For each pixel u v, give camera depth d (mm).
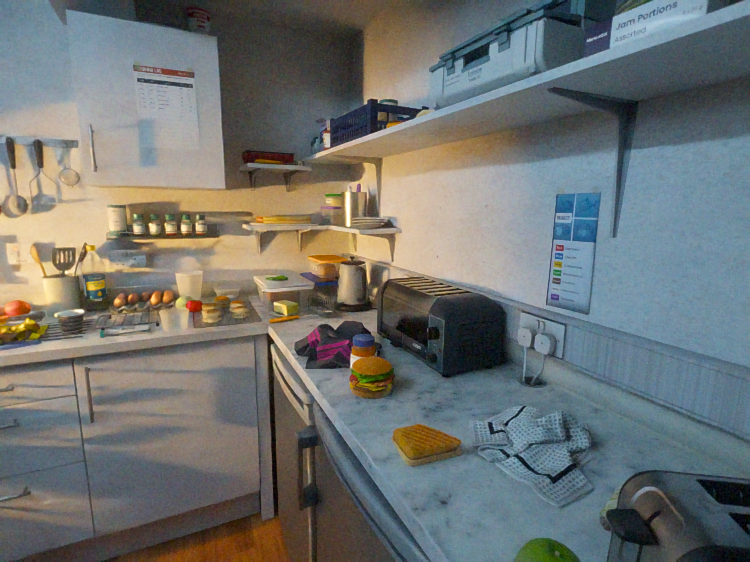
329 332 1328
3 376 1292
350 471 823
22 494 1332
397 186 1814
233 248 2086
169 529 1665
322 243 2293
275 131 2081
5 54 1591
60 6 1497
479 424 867
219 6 1814
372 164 2027
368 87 2010
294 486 1387
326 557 1052
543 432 796
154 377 1488
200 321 1603
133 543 1611
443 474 727
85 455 1433
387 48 1812
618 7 695
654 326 860
